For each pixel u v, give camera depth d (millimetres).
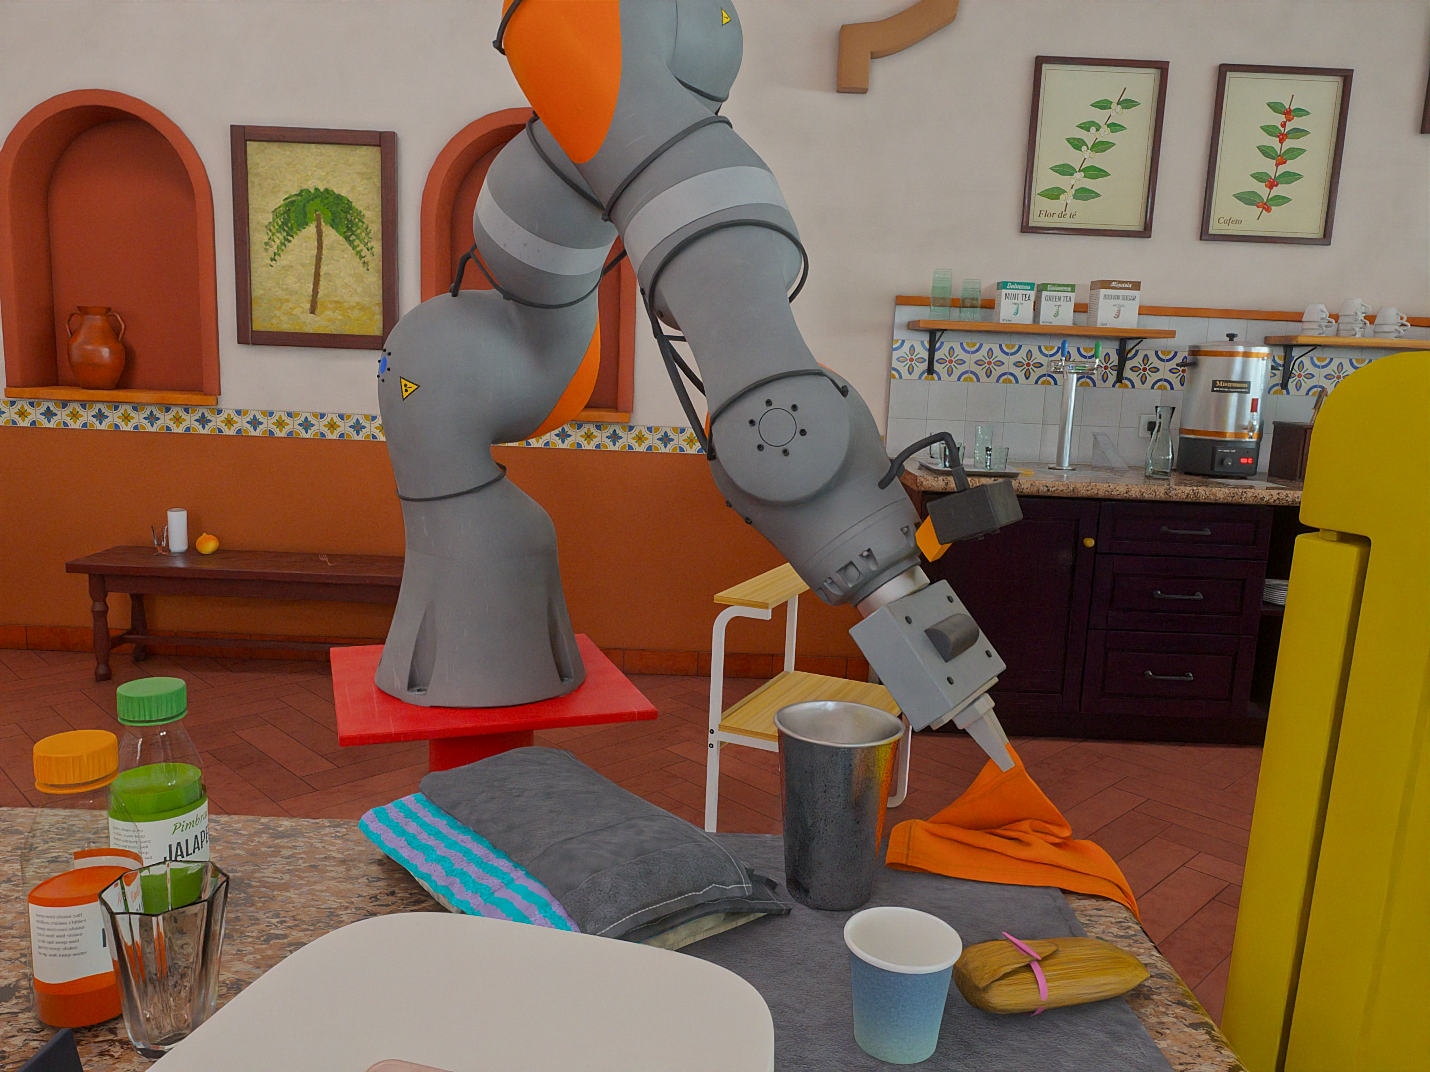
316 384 4159
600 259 1055
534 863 651
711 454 807
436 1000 365
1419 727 757
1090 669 3663
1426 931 771
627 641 4330
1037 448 4187
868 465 792
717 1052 342
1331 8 3930
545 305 1068
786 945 670
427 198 4022
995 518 741
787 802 713
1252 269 4085
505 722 1117
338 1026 350
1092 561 3600
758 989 622
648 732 3679
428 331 1115
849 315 4115
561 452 4202
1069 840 814
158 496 4232
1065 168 4021
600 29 823
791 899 727
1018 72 3967
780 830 2960
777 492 763
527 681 1174
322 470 4215
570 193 981
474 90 3979
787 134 4004
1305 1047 831
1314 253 4075
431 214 4032
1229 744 3799
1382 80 3971
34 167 4126
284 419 4178
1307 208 4045
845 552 781
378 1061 333
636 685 4191
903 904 727
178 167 4236
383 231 4025
